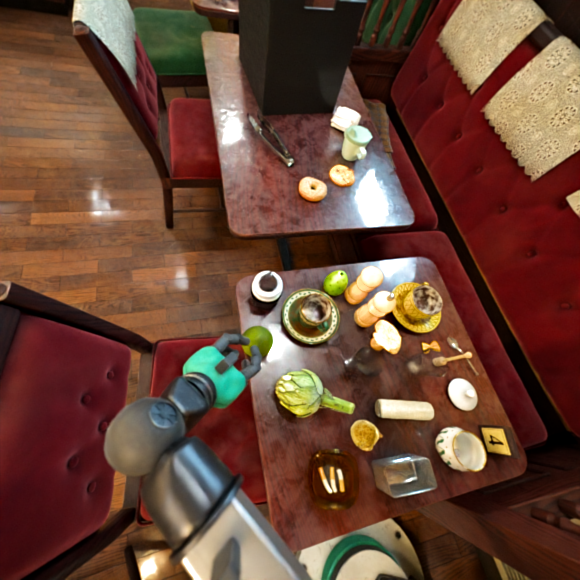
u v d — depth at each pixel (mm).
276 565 237
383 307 579
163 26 1447
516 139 928
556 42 849
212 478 256
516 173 935
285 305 658
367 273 604
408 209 882
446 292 774
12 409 418
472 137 1059
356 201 858
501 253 991
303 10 727
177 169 1130
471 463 571
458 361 694
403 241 1112
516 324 968
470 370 690
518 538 503
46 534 446
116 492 984
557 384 877
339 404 530
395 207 876
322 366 633
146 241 1392
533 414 906
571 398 850
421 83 1285
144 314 1246
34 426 437
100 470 563
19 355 442
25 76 1697
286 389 531
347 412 528
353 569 895
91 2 774
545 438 897
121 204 1455
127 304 1252
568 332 840
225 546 233
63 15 1976
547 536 484
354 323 690
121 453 248
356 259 1222
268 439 556
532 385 1019
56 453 465
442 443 566
